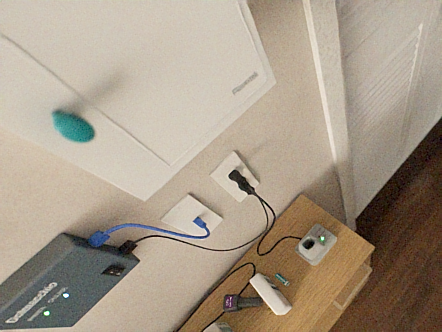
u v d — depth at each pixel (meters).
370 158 1.167
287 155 0.602
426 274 1.500
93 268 0.354
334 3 0.430
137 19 0.189
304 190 0.773
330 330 1.410
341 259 0.696
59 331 0.403
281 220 0.725
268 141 0.523
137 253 0.432
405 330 1.413
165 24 0.204
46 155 0.270
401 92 0.989
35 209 0.289
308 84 0.518
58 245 0.316
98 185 0.325
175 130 0.259
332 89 0.564
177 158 0.279
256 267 0.688
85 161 0.215
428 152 1.728
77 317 0.380
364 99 0.803
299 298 0.666
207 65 0.247
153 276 0.492
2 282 0.305
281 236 0.712
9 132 0.240
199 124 0.276
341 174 0.885
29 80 0.166
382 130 1.067
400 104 1.061
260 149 0.519
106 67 0.191
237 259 0.701
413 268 1.509
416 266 1.512
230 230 0.599
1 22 0.146
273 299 0.604
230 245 0.635
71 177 0.298
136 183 0.260
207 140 0.295
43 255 0.313
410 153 1.725
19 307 0.309
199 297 0.663
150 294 0.514
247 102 0.307
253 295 0.667
